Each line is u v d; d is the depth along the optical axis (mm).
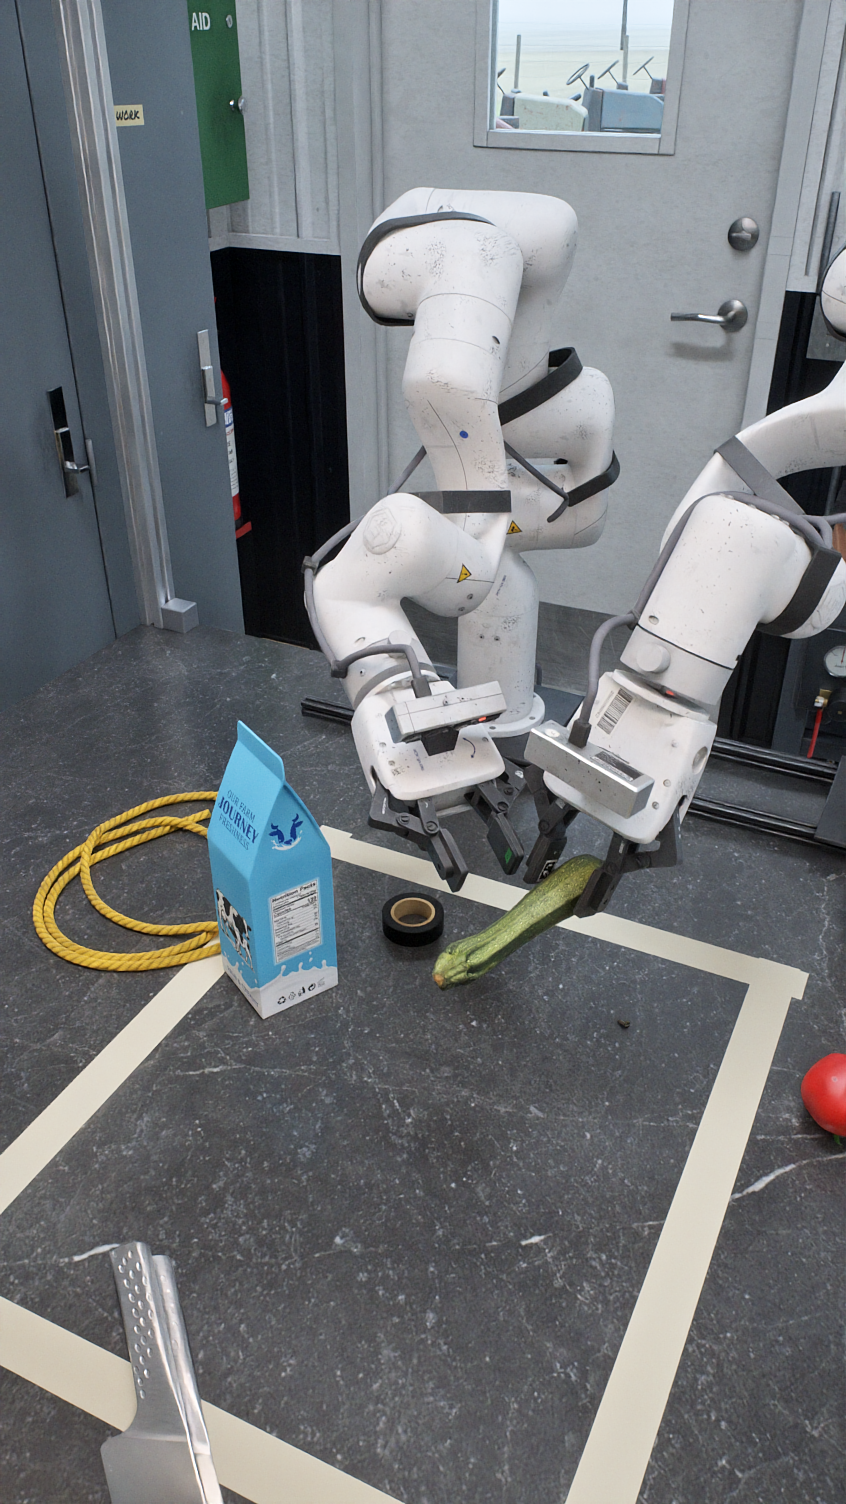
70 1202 891
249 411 2960
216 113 2367
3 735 1467
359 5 2404
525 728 1416
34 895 1201
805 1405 761
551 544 1310
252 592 3213
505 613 1340
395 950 1131
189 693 1558
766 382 2412
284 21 2473
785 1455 735
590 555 2889
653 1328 805
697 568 789
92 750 1437
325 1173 913
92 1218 879
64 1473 726
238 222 2740
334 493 3002
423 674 940
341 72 2448
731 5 2210
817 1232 869
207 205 2406
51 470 1706
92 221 1435
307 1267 845
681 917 1172
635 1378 776
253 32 2511
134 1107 968
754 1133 946
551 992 1082
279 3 2459
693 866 1242
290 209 2673
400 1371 780
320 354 2824
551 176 2490
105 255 1448
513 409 1210
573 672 3074
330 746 1445
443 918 1146
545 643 3065
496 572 1028
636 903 1190
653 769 818
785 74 2230
